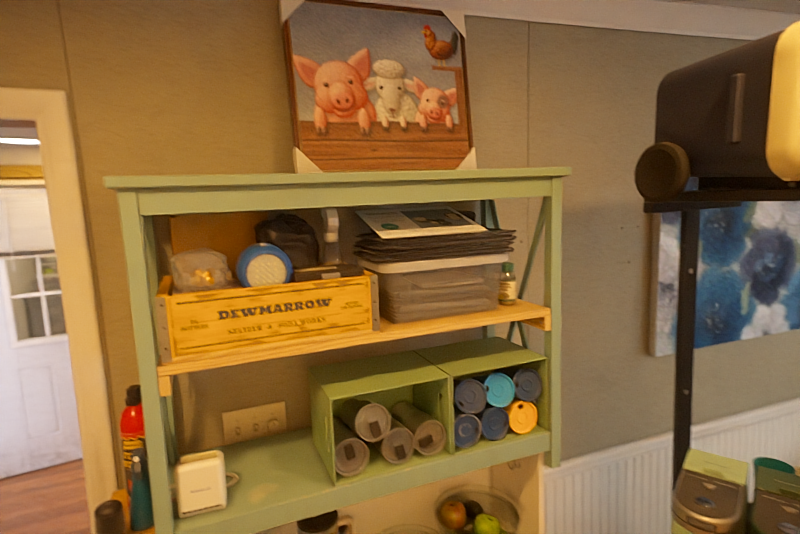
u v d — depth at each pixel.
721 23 1.783
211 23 1.210
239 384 1.336
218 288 1.000
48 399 3.597
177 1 1.179
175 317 0.937
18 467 3.561
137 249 0.890
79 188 1.139
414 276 1.308
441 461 1.188
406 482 1.159
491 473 1.579
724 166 0.966
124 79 1.157
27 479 3.512
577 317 1.745
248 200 0.953
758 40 0.904
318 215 1.360
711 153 0.980
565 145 1.639
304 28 1.249
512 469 1.345
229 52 1.231
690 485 1.085
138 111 1.174
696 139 1.009
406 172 1.050
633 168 1.758
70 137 1.120
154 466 0.945
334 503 1.096
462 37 1.409
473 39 1.471
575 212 1.687
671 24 1.713
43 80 1.103
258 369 1.350
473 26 1.466
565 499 1.815
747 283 1.995
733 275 1.960
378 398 1.359
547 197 1.228
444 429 1.216
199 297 0.948
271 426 1.359
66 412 3.658
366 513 1.434
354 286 1.061
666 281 1.832
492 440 1.261
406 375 1.191
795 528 0.946
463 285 1.298
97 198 1.165
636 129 1.741
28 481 3.486
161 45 1.176
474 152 1.416
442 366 1.243
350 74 1.291
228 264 1.168
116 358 1.219
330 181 0.992
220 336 0.971
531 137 1.586
